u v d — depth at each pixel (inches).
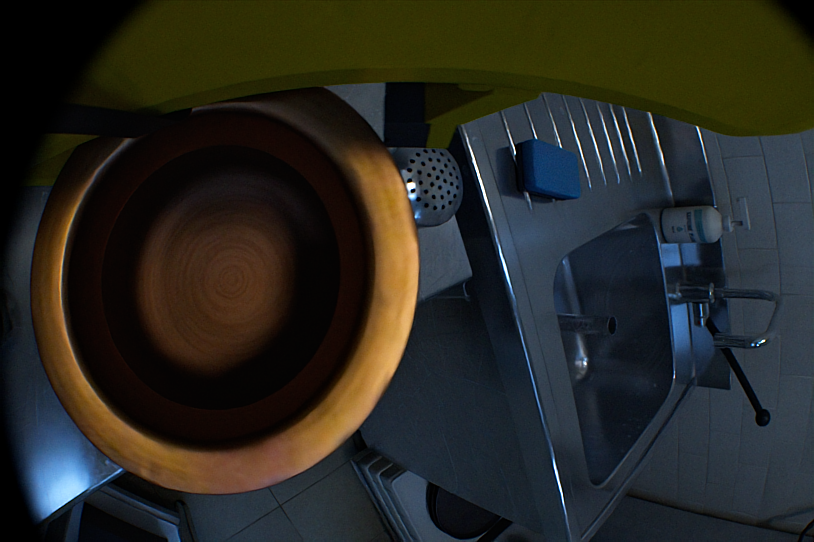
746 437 36.66
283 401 3.65
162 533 31.67
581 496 25.54
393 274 3.49
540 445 22.69
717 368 36.11
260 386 6.51
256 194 6.22
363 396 3.47
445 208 12.45
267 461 3.16
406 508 44.19
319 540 50.22
